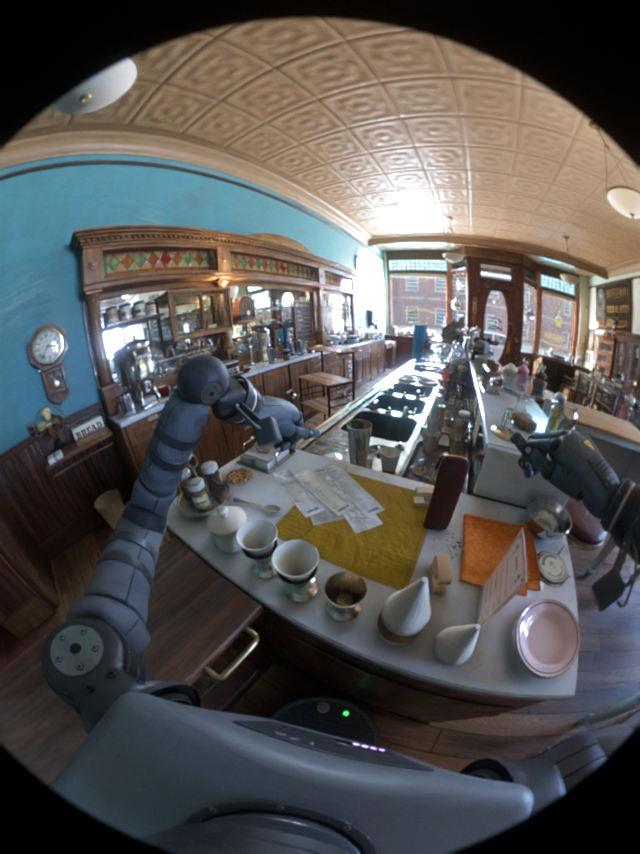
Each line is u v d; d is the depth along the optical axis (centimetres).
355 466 78.4
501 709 18.4
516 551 26.6
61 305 102.9
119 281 127.1
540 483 46.8
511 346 476.1
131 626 14.6
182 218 156.9
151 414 161.0
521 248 297.5
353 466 78.5
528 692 14.2
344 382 247.4
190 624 34.3
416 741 44.9
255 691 75.4
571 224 120.1
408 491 64.9
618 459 102.6
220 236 181.0
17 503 97.3
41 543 115.7
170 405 25.7
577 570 91.3
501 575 28.7
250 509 63.3
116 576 18.2
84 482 156.3
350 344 436.8
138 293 155.8
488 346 161.3
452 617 32.3
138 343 150.0
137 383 162.8
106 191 79.0
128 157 68.4
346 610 36.0
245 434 254.1
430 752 37.4
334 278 385.3
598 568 81.9
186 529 56.6
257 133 104.9
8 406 85.1
